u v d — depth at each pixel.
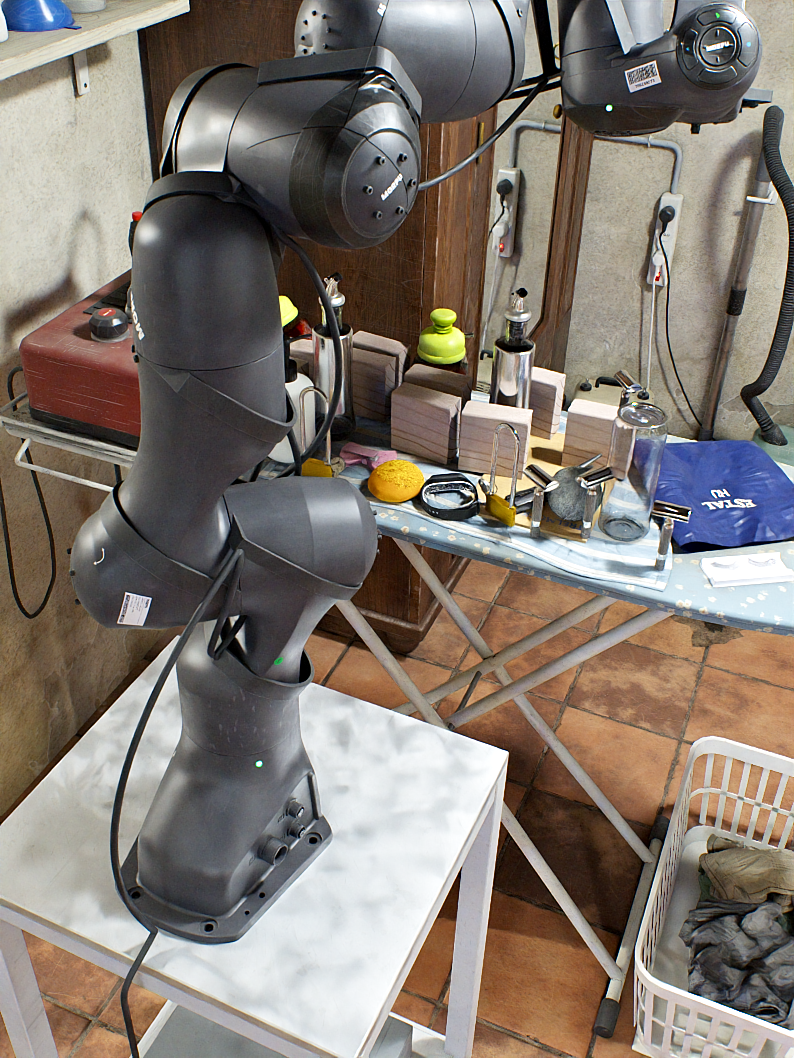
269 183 0.761
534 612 2.639
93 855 1.089
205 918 1.025
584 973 1.887
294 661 0.983
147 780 1.166
